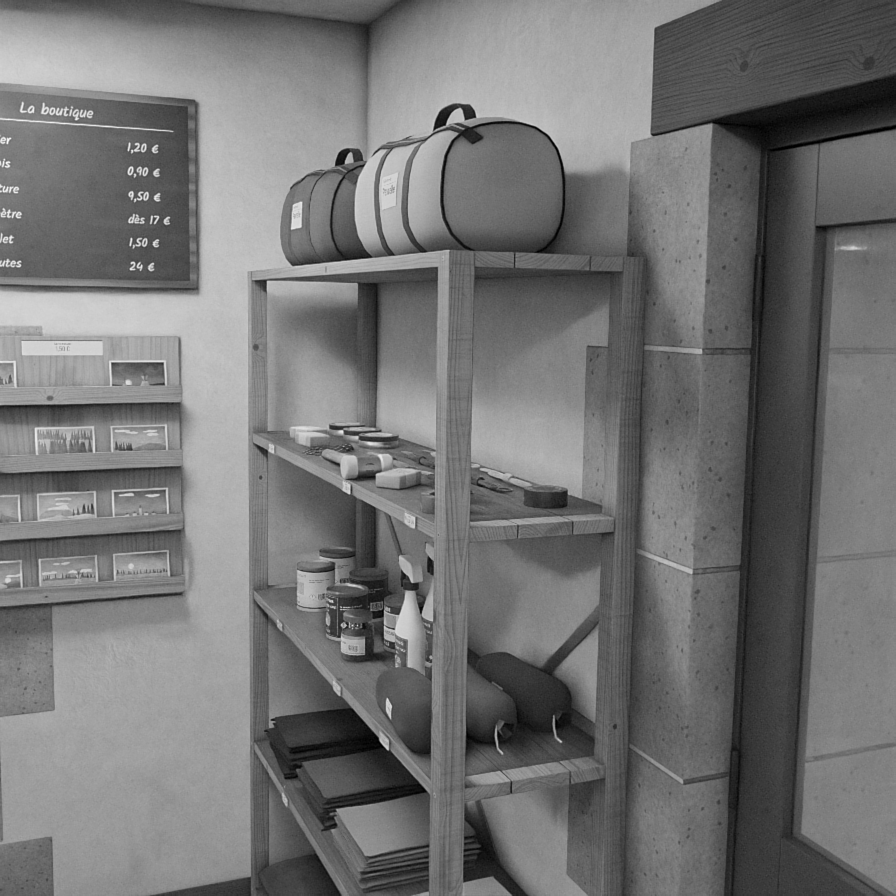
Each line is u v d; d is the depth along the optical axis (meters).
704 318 1.697
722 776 1.821
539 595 2.240
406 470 2.177
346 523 3.254
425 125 2.731
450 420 1.730
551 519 1.849
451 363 1.720
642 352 1.852
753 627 1.758
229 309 3.048
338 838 2.485
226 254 3.027
